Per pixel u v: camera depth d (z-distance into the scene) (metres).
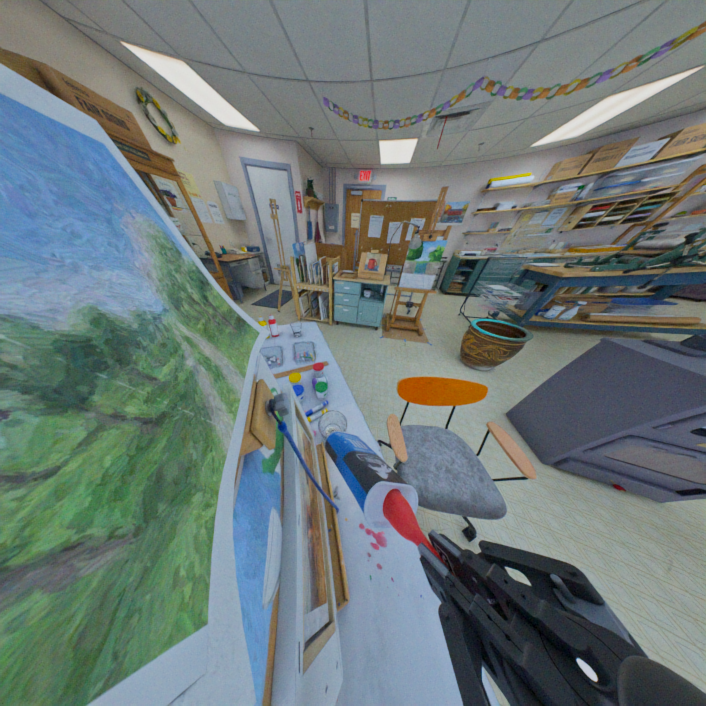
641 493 1.298
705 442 1.055
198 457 0.115
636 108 2.936
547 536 1.103
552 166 3.759
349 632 0.407
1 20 1.977
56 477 0.075
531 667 0.125
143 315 0.121
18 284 0.086
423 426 1.031
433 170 3.931
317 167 3.986
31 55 2.047
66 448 0.078
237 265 3.565
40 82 1.870
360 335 2.720
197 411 0.127
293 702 0.176
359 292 2.533
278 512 0.232
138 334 0.114
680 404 0.977
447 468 0.854
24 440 0.073
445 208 4.167
